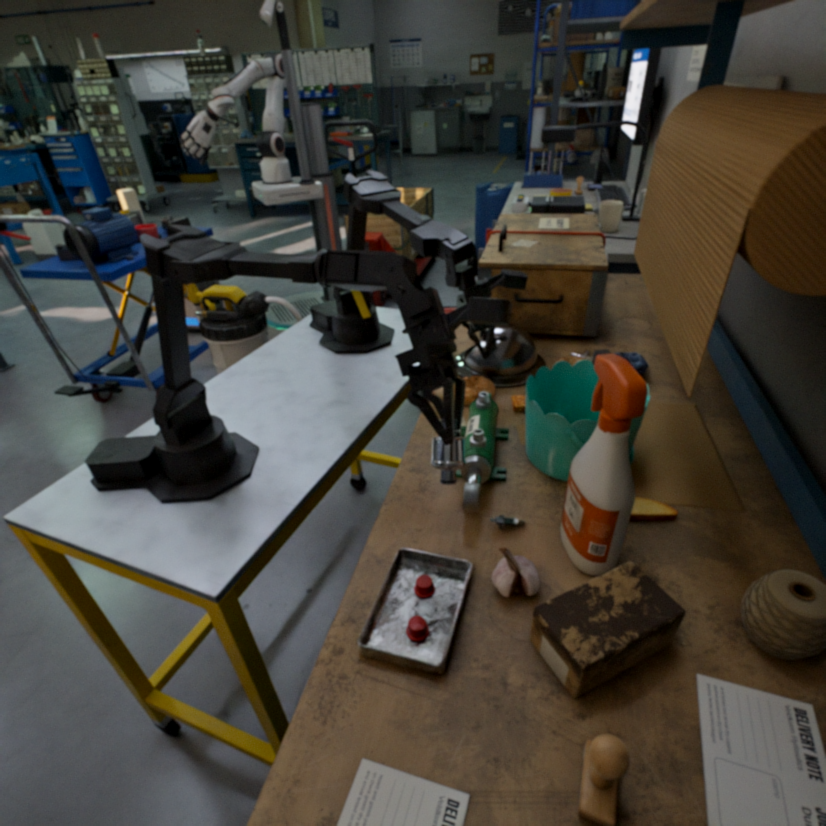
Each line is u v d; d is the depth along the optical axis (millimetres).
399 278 584
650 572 646
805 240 439
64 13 8896
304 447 1017
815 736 480
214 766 1294
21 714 1424
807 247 442
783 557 657
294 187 2645
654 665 545
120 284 4602
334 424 1081
